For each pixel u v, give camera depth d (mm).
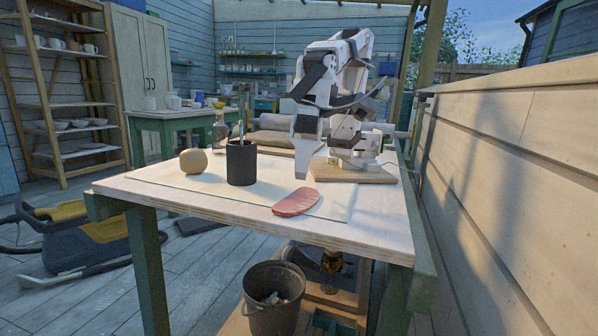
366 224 329
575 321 175
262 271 951
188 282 1362
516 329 236
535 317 216
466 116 466
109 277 1366
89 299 1223
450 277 425
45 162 2653
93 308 1176
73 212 1335
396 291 361
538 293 214
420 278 276
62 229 1295
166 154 1853
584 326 167
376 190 448
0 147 1967
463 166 442
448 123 593
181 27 4086
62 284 1303
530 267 229
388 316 376
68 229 1313
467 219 391
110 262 1481
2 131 1965
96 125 2803
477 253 339
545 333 202
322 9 4154
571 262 185
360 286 1069
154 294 559
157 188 405
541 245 219
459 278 387
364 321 946
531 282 225
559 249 198
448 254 452
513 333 239
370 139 517
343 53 362
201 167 461
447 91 642
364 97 340
